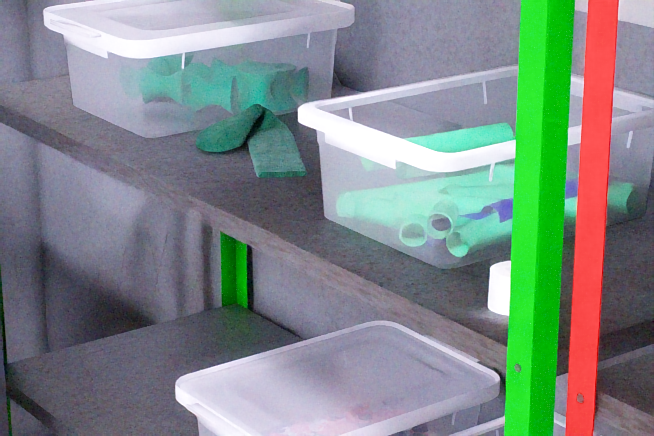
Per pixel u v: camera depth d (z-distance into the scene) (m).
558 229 1.541
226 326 2.880
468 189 1.893
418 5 2.427
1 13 3.486
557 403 2.344
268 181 2.105
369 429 2.169
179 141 2.281
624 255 1.843
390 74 2.515
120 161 2.192
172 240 3.190
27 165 3.620
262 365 2.369
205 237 3.081
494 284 1.674
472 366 2.366
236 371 2.349
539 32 1.469
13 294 3.686
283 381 2.326
